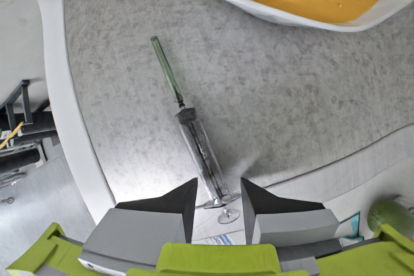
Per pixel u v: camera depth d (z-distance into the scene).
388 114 0.114
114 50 0.140
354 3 0.070
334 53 0.116
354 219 0.227
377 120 0.117
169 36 0.133
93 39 0.141
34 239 1.711
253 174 0.140
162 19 0.131
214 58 0.131
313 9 0.076
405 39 0.102
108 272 0.053
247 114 0.134
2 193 1.693
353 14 0.072
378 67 0.109
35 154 1.281
